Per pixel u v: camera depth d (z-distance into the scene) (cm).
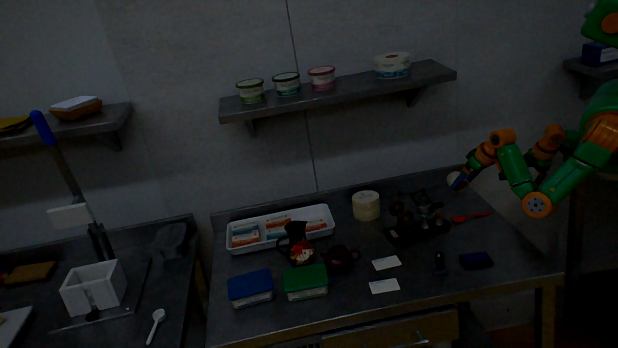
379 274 154.7
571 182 125.6
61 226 150.6
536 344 161.0
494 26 185.0
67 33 164.1
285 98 165.8
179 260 175.6
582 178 124.5
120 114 160.2
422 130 197.4
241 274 165.5
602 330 236.2
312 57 178.7
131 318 150.8
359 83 169.3
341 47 178.9
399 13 177.4
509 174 135.8
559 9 186.4
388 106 191.0
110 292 152.7
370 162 199.6
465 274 149.3
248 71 177.2
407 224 166.4
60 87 170.3
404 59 166.3
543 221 224.8
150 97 175.7
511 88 196.1
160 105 177.3
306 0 170.7
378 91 162.5
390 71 167.0
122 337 143.8
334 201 196.4
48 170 181.0
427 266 155.1
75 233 192.3
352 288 150.3
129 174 186.0
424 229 171.7
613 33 121.8
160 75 173.2
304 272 152.1
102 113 163.9
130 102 174.7
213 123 182.9
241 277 154.7
